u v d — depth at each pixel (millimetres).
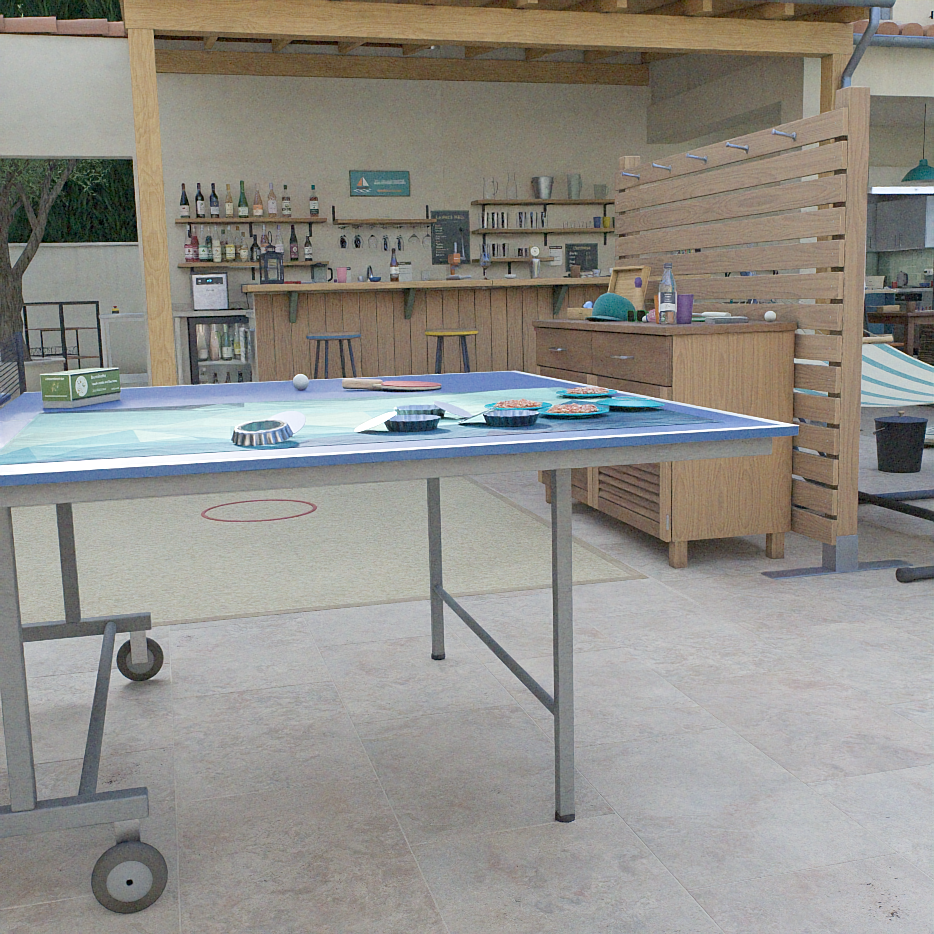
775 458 4023
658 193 4973
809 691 2750
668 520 3940
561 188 10456
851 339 3751
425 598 3673
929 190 11562
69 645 3269
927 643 3093
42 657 3164
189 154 9538
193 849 2036
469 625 2680
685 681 2841
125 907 1816
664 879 1892
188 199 9588
